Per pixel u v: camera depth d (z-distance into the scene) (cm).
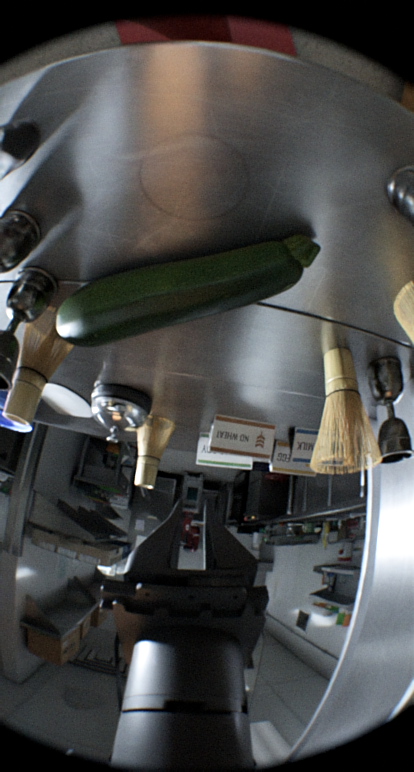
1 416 57.6
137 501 522.3
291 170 11.4
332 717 11.3
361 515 186.0
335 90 5.5
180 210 15.2
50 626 121.7
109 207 15.2
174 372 32.9
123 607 10.5
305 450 41.6
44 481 169.3
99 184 13.5
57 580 185.5
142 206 15.1
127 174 12.9
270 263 14.8
